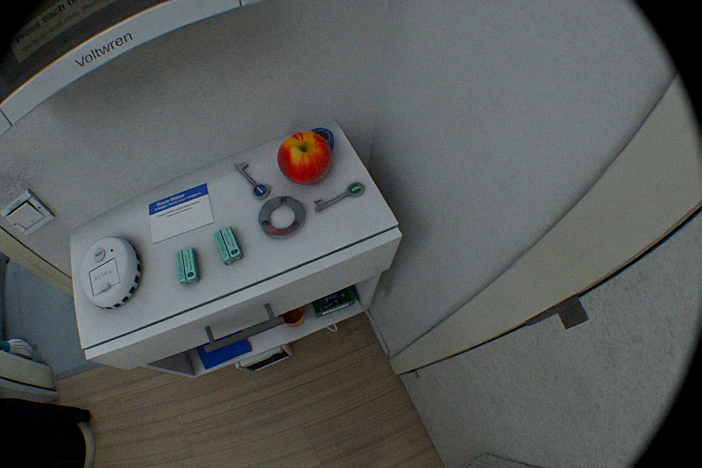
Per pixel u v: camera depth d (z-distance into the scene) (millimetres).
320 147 471
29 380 959
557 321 331
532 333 387
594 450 274
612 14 135
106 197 476
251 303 463
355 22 416
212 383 1245
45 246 472
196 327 456
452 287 581
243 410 1201
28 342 1231
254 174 528
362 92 549
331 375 1275
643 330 200
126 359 456
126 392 1193
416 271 720
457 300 579
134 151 436
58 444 804
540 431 406
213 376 1258
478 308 486
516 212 353
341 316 906
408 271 766
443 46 348
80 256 462
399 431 1170
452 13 303
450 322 604
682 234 145
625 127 175
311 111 541
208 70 389
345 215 496
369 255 497
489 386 552
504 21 244
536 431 418
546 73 231
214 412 1190
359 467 1104
